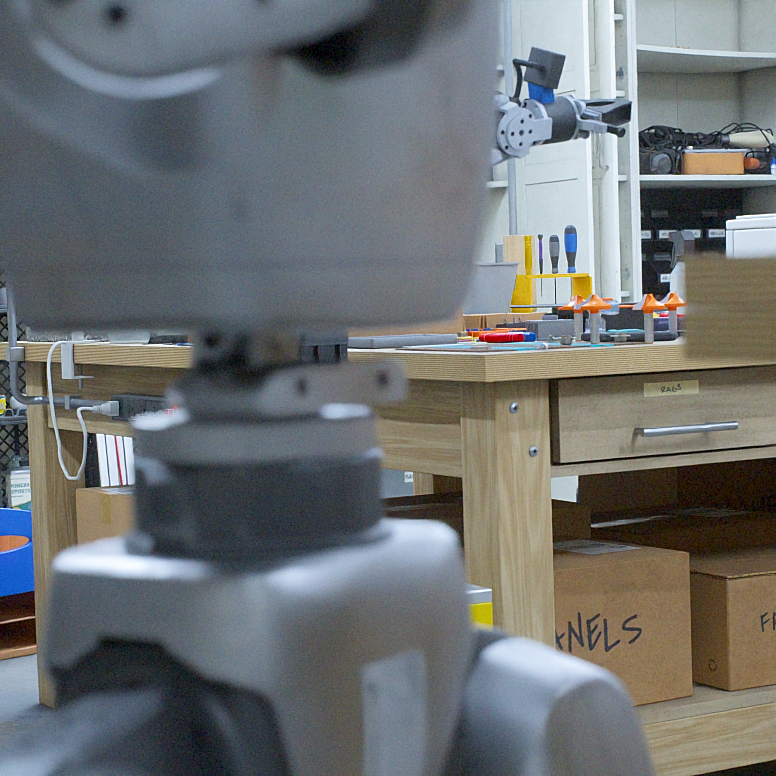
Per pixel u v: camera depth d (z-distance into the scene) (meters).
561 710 0.750
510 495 2.713
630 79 7.056
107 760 0.611
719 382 2.899
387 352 2.843
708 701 3.019
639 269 7.100
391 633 0.670
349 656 0.652
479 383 2.727
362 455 0.685
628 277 7.111
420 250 0.678
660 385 2.844
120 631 0.656
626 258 7.115
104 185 0.626
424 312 0.686
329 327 0.650
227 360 0.695
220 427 0.664
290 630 0.637
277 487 0.664
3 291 5.968
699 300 0.681
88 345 3.776
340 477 0.675
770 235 4.263
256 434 0.663
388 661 0.666
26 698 4.281
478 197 0.711
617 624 2.972
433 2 0.499
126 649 0.664
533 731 0.742
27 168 0.640
